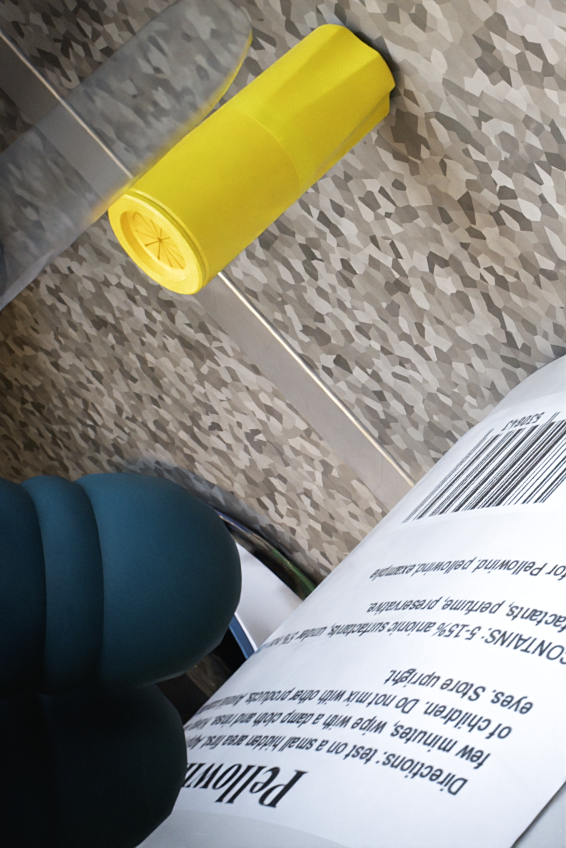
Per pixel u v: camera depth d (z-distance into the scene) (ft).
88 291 1.279
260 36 0.982
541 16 0.847
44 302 1.329
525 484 0.841
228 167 0.878
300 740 0.769
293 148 0.895
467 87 0.909
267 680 0.844
